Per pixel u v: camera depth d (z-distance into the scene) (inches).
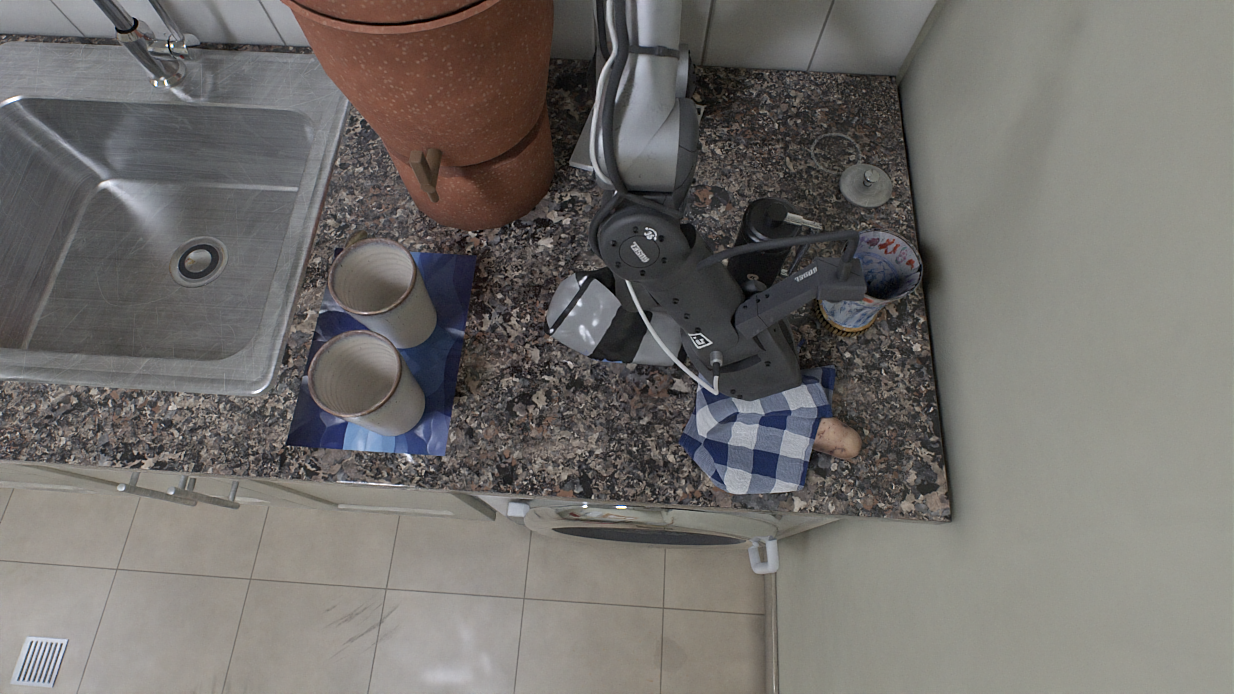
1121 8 19.25
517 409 28.02
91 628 57.54
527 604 58.38
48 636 57.29
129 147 37.61
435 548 60.15
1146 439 17.42
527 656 56.81
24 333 36.29
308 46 35.60
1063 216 21.38
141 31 31.88
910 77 34.35
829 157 32.95
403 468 27.07
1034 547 21.85
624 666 56.53
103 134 36.72
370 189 32.19
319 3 18.57
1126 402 18.20
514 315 29.67
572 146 33.17
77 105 34.71
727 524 36.86
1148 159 17.91
